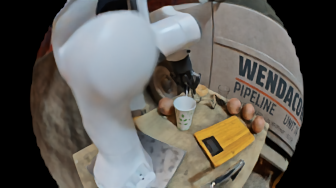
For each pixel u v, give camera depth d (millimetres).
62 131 905
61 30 94
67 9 62
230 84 866
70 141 929
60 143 735
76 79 99
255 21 464
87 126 174
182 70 431
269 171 758
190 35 269
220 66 876
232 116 503
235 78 810
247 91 761
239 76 775
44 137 476
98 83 93
